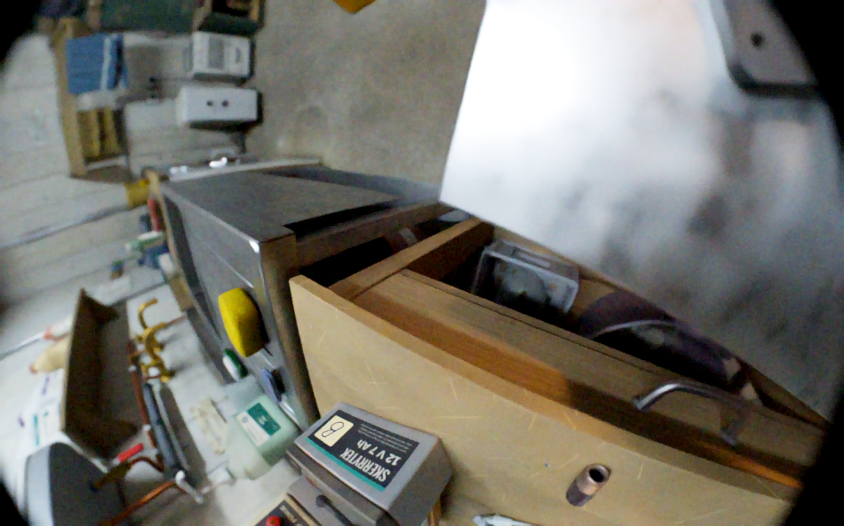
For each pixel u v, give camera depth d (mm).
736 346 61
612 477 112
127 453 304
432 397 185
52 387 336
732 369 434
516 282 669
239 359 635
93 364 544
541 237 107
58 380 364
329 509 267
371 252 994
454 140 114
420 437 204
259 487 447
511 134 98
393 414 231
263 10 1221
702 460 81
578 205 93
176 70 1184
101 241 1154
